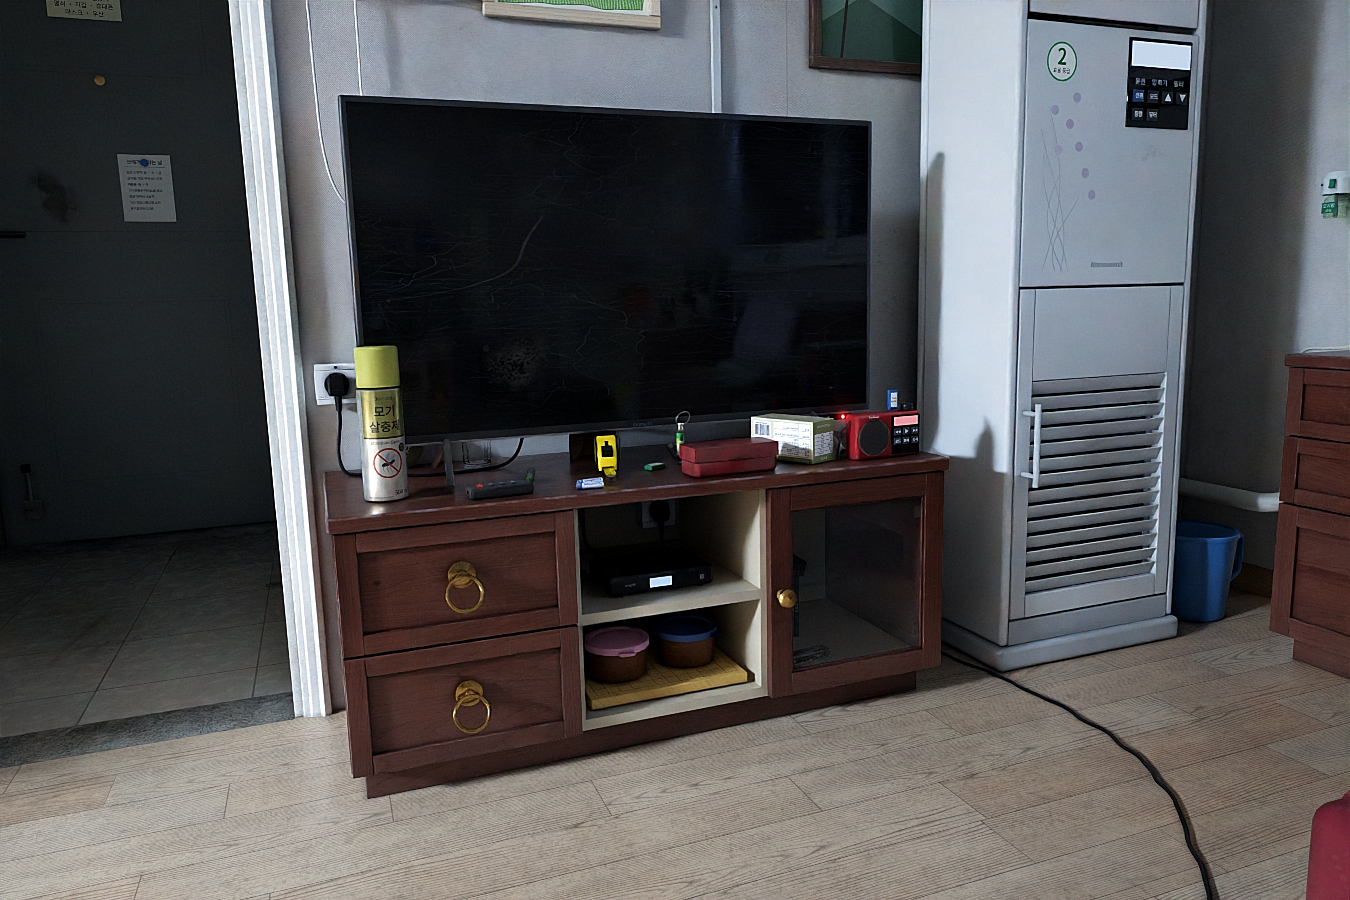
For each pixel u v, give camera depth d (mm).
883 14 1974
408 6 1653
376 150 1478
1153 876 1212
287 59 1597
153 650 2111
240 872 1270
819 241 1778
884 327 2091
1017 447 1814
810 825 1348
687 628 1698
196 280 3119
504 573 1436
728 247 1714
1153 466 1953
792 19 1913
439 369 1559
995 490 1844
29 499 3010
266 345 1642
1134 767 1488
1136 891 1183
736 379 1755
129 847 1336
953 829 1329
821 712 1712
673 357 1704
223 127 3087
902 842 1301
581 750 1567
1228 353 2337
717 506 1762
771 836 1323
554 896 1202
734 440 1612
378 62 1648
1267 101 2193
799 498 1595
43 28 2878
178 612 2372
